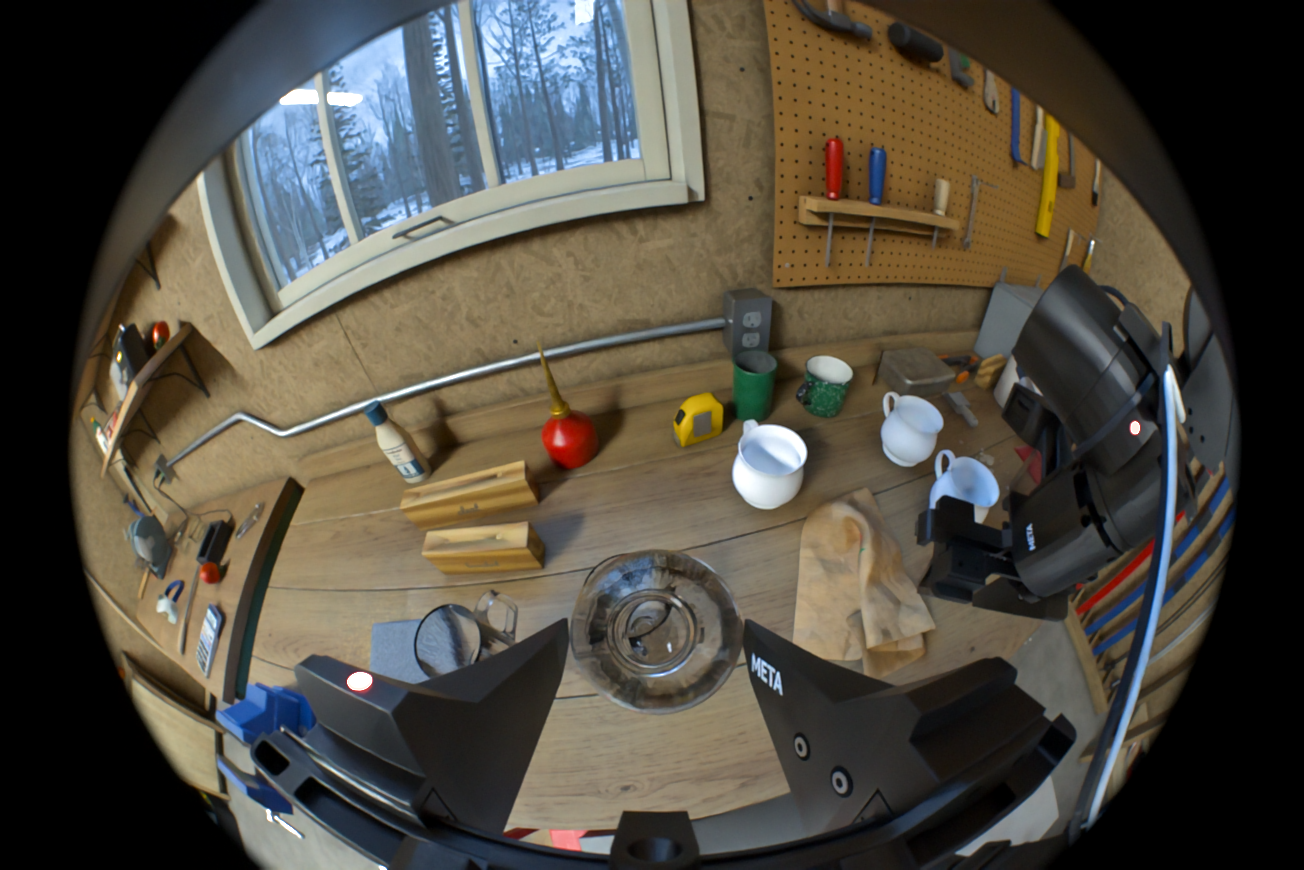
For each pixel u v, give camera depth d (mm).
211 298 278
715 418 562
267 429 494
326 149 280
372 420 472
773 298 593
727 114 369
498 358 573
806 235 494
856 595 365
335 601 392
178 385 316
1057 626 721
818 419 599
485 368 559
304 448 579
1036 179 373
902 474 488
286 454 573
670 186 415
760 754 255
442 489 476
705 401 546
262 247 329
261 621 330
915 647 283
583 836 472
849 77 302
